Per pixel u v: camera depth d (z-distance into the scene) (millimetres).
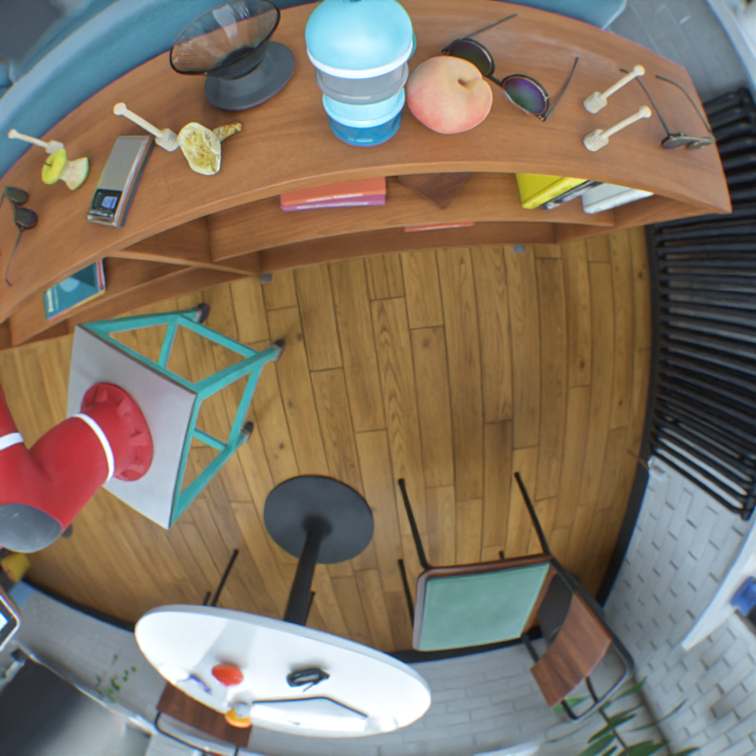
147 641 471
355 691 483
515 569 729
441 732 952
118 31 137
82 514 1277
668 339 845
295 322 1019
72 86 176
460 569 734
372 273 978
